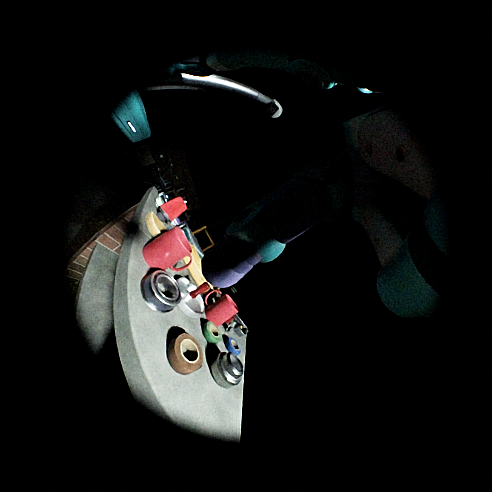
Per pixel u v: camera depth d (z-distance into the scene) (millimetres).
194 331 133
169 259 153
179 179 2772
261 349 1893
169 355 50
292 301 3081
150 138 1943
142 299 74
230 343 183
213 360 98
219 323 225
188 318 148
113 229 172
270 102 207
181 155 2171
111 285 140
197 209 4405
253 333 2309
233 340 210
